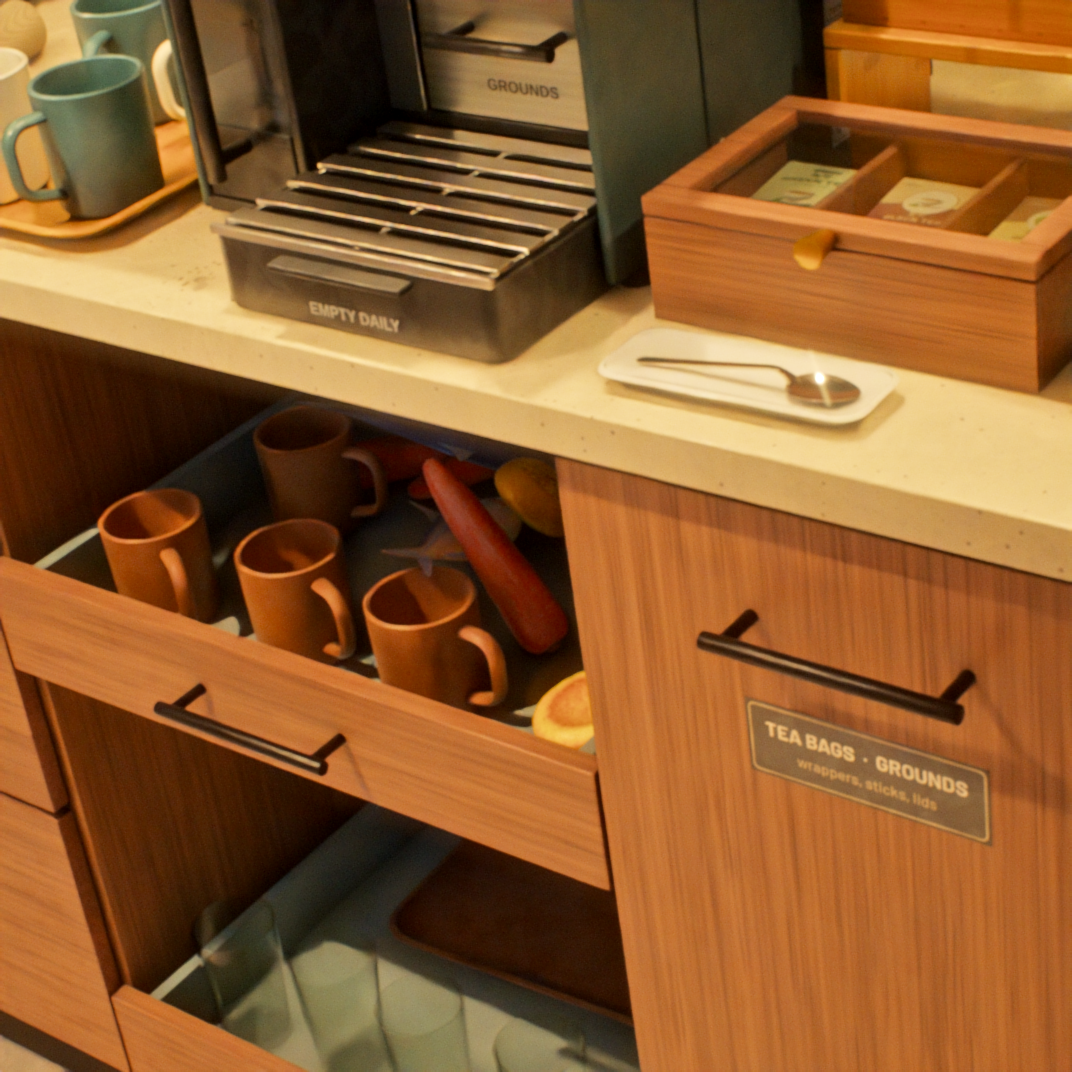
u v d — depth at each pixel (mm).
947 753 1213
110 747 1855
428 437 1803
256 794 2014
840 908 1322
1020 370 1170
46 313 1470
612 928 2020
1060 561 1075
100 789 1856
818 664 1194
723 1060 1459
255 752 1615
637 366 1245
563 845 1452
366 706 1508
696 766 1339
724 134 1375
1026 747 1177
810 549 1202
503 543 1627
